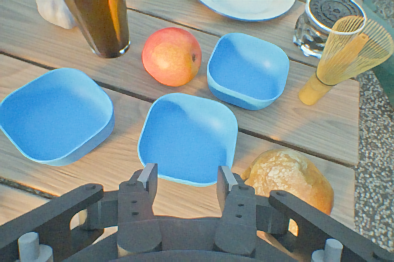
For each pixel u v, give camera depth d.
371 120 1.278
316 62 0.373
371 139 1.227
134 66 0.331
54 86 0.276
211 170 0.272
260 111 0.323
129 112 0.301
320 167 0.299
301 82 0.352
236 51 0.338
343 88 0.356
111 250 0.071
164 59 0.262
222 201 0.139
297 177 0.222
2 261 0.069
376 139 1.230
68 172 0.263
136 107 0.305
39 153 0.252
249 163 0.291
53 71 0.262
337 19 0.334
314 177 0.233
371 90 1.367
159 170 0.263
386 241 1.020
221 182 0.146
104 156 0.275
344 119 0.333
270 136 0.311
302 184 0.219
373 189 1.112
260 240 0.080
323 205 0.222
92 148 0.257
